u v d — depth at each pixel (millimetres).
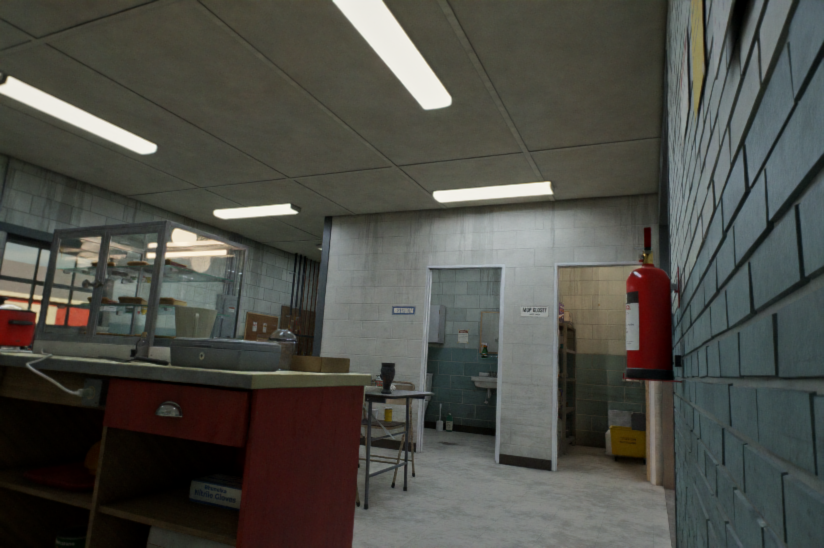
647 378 1708
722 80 747
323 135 4258
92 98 3855
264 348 1569
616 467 5484
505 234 5691
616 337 7009
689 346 1427
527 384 5314
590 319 7184
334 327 6366
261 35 2969
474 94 3474
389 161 4710
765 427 497
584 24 2711
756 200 521
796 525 394
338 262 6509
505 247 5665
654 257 5040
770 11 452
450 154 4489
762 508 516
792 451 408
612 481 4754
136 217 6459
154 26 2944
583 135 3979
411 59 3001
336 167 4956
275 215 6799
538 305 5410
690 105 1284
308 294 9701
